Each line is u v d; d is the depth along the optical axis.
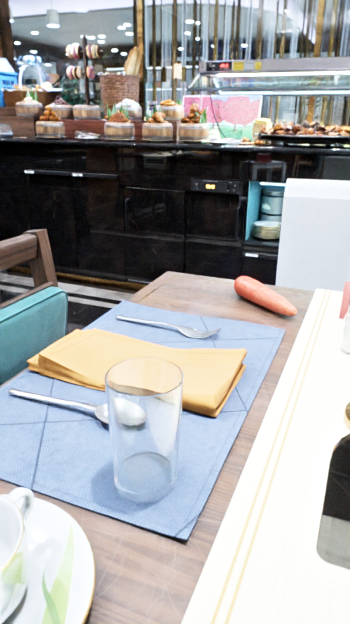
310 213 1.437
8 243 0.780
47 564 0.348
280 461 0.470
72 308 2.875
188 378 0.582
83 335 0.704
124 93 3.254
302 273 1.508
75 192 3.062
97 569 0.357
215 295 0.919
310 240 1.465
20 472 0.450
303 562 0.364
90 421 0.527
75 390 0.587
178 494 0.425
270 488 0.436
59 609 0.313
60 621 0.304
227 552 0.371
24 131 3.292
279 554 0.370
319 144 2.844
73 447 0.485
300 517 0.405
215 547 0.375
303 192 1.512
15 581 0.300
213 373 0.603
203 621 0.319
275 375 0.632
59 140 2.945
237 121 3.151
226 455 0.473
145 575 0.353
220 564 0.361
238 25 3.253
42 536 0.369
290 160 2.492
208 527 0.395
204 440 0.498
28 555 0.325
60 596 0.322
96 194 3.007
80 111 3.160
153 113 3.074
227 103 3.168
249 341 0.723
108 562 0.363
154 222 2.917
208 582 0.346
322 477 0.451
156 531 0.387
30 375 0.620
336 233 1.440
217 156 2.632
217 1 3.249
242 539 0.382
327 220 1.432
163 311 0.832
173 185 2.789
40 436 0.502
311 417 0.541
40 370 0.616
